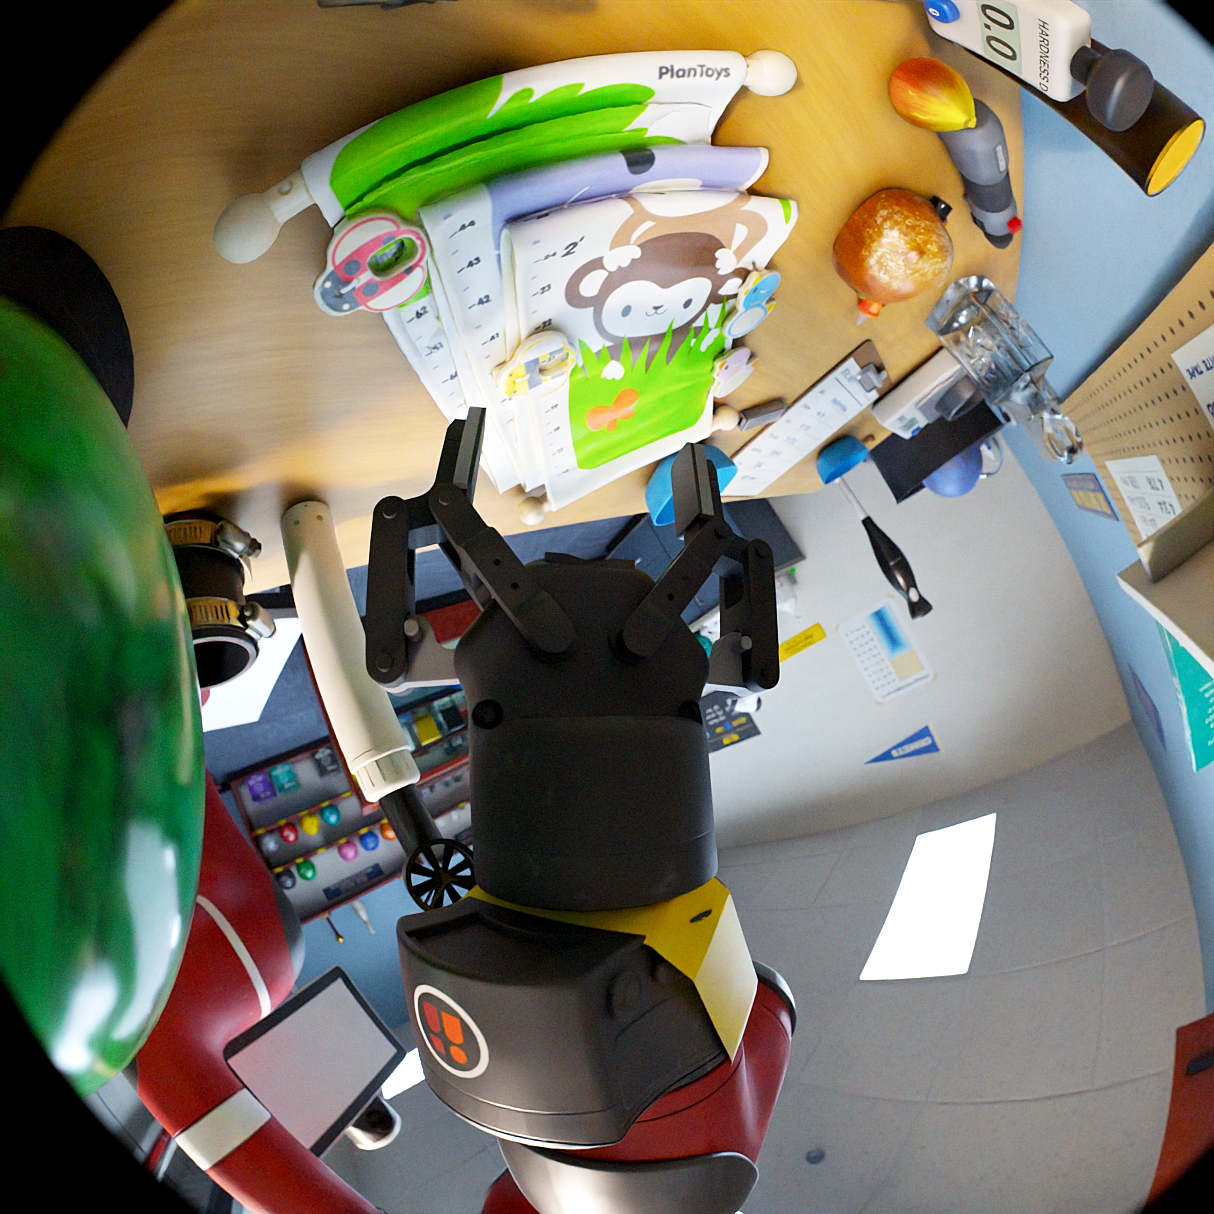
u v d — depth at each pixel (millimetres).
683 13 69
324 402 169
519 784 97
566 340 214
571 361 233
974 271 360
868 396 597
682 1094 67
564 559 142
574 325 219
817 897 2448
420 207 103
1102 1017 483
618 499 499
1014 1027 733
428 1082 52
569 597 137
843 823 3158
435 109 67
